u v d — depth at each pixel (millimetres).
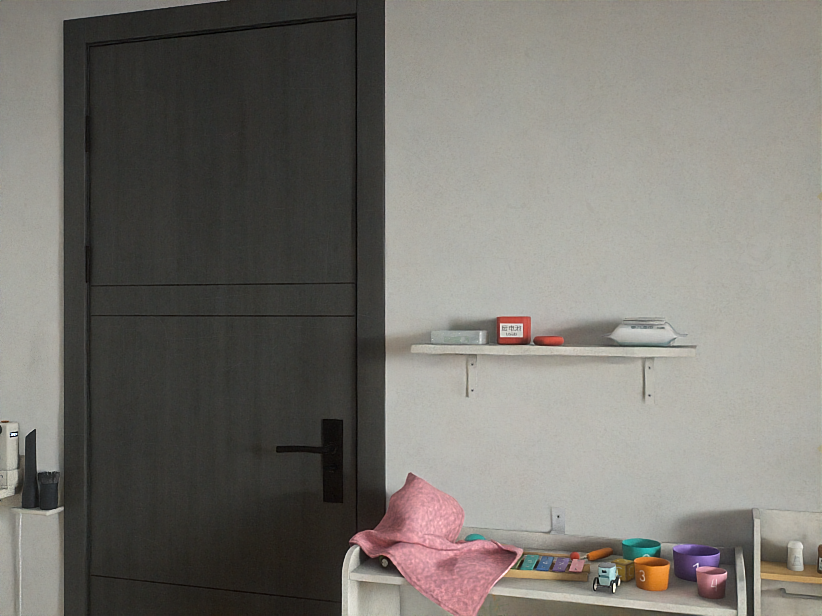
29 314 2524
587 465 2041
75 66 2461
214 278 2341
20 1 2534
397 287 2183
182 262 2370
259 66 2300
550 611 2067
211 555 2343
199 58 2354
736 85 1942
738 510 1941
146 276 2405
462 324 2133
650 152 1998
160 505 2391
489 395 2112
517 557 1832
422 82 2164
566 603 2056
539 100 2075
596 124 2035
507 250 2099
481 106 2118
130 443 2420
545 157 2071
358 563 1916
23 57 2531
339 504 2231
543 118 2072
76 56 2460
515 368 2093
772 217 1919
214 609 2341
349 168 2223
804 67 1900
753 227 1931
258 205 2301
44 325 2508
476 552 1920
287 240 2275
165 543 2387
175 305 2377
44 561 2508
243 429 2314
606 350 1880
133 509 2418
